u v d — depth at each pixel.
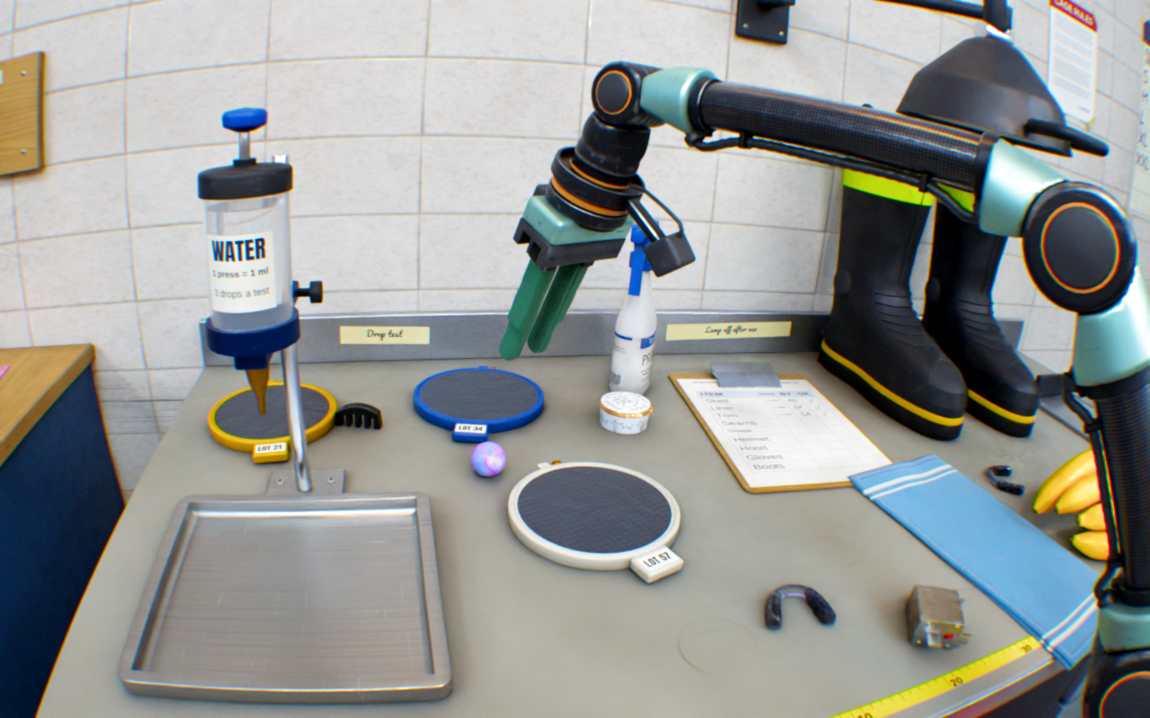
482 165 0.899
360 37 0.785
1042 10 0.970
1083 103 1.081
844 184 0.950
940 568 0.574
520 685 0.440
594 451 0.762
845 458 0.769
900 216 0.872
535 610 0.516
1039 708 0.673
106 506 0.877
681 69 0.391
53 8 0.628
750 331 1.079
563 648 0.478
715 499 0.684
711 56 0.902
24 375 0.717
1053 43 1.005
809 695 0.435
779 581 0.562
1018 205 0.260
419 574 0.536
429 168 0.883
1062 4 0.971
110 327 0.847
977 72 0.431
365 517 0.603
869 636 0.492
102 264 0.808
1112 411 0.250
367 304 0.940
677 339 1.053
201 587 0.480
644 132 0.452
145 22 0.688
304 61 0.780
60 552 0.698
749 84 0.932
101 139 0.737
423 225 0.914
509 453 0.744
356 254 0.907
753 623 0.511
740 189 0.998
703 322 1.052
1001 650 0.459
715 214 1.007
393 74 0.817
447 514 0.628
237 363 0.413
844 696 0.432
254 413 0.749
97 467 0.857
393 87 0.825
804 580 0.563
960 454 0.800
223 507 0.573
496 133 0.885
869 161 0.330
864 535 0.629
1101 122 1.116
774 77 0.934
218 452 0.684
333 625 0.469
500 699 0.426
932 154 0.294
